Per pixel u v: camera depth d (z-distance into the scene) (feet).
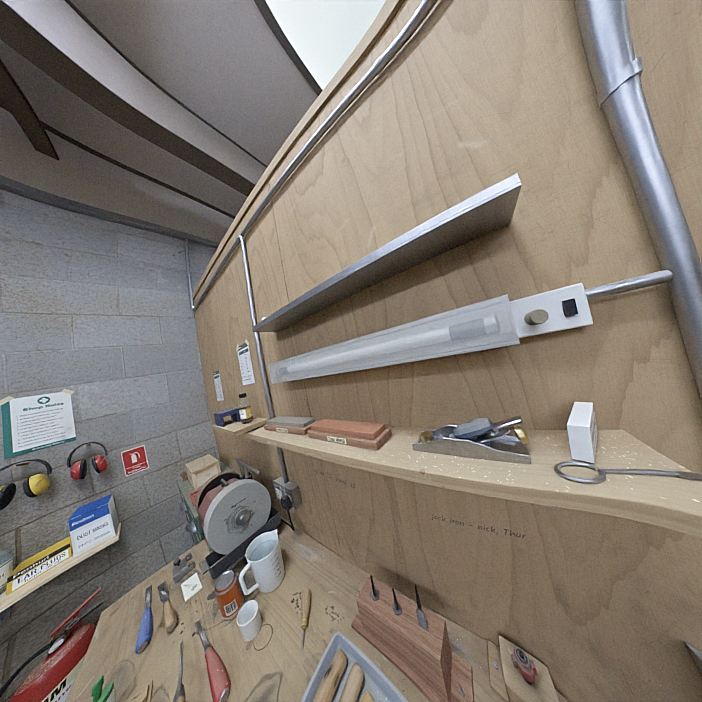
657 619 0.666
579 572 0.789
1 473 2.219
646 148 0.551
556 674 0.869
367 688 0.980
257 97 3.305
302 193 1.822
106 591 2.651
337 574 1.762
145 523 3.250
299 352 2.057
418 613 1.041
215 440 4.640
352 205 1.469
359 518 1.728
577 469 0.578
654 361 0.624
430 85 1.008
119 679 1.206
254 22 2.429
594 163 0.664
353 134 1.393
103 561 2.701
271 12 2.366
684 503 0.389
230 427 2.532
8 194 2.630
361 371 1.563
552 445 0.742
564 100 0.689
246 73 2.926
